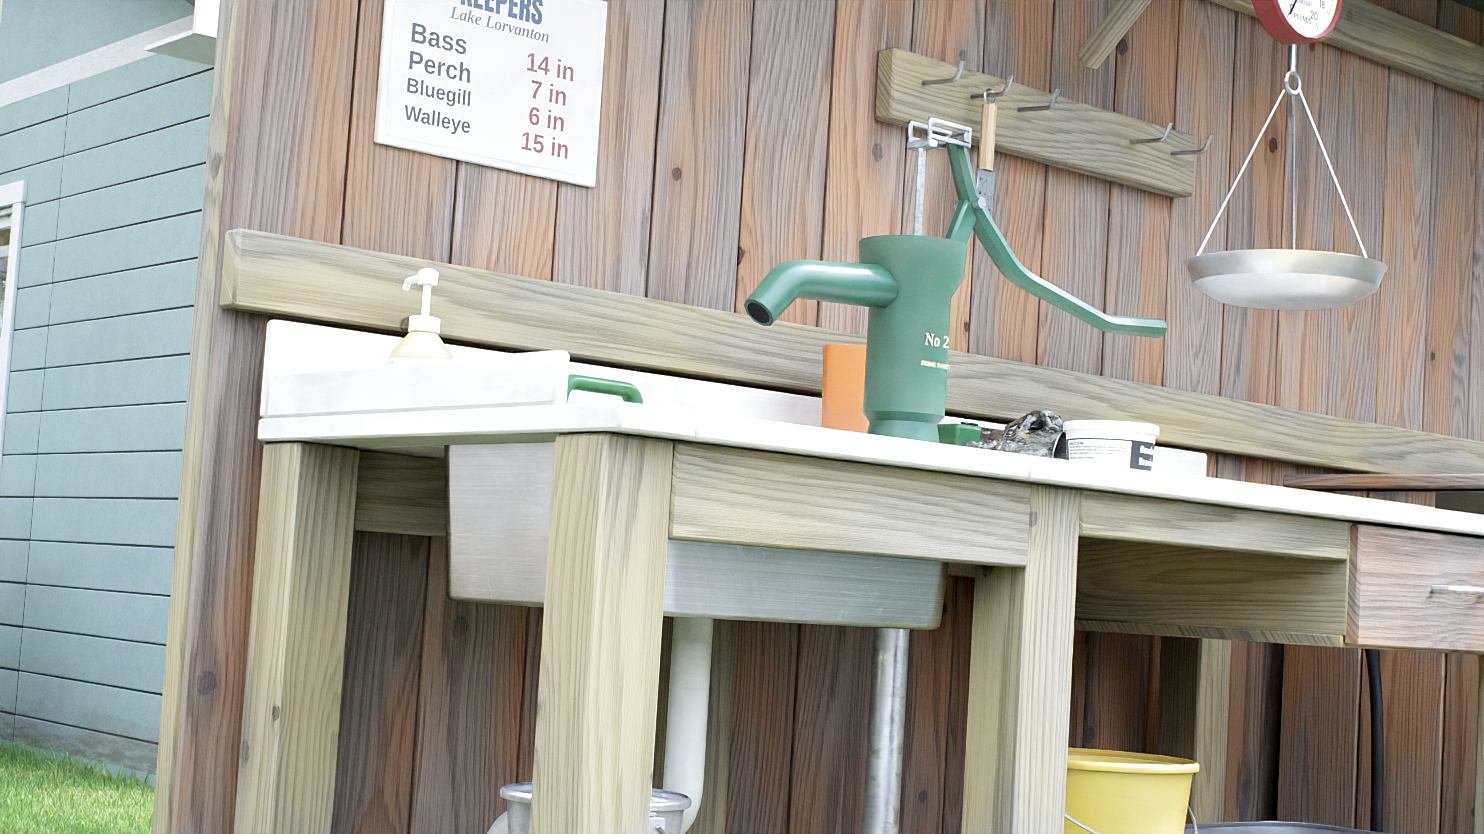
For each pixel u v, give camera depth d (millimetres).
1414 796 3404
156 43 6589
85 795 6561
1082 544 2979
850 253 3052
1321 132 3790
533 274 2703
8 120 8242
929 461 2155
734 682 2901
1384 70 3922
